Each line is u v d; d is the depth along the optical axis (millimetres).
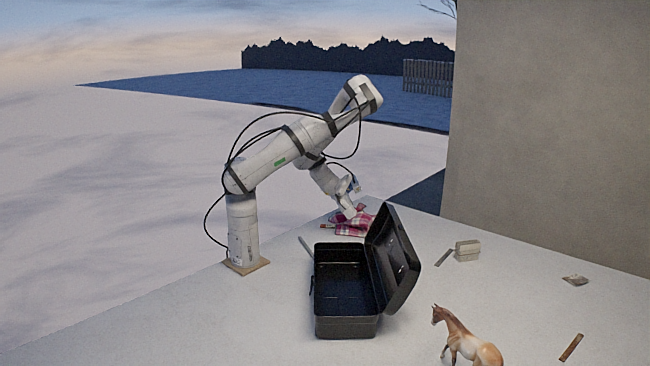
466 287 1038
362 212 1433
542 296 966
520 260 1162
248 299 1002
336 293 1024
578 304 912
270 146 1035
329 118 1033
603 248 1540
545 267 1110
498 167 1847
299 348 826
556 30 1483
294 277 1109
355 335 847
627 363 673
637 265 1428
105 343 798
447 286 1048
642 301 877
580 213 1595
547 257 1168
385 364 773
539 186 1716
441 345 820
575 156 1562
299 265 1174
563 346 768
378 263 1047
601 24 1335
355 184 1340
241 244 1107
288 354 807
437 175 4405
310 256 1226
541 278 1053
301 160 1247
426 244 1293
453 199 2070
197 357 785
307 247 1260
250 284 1071
